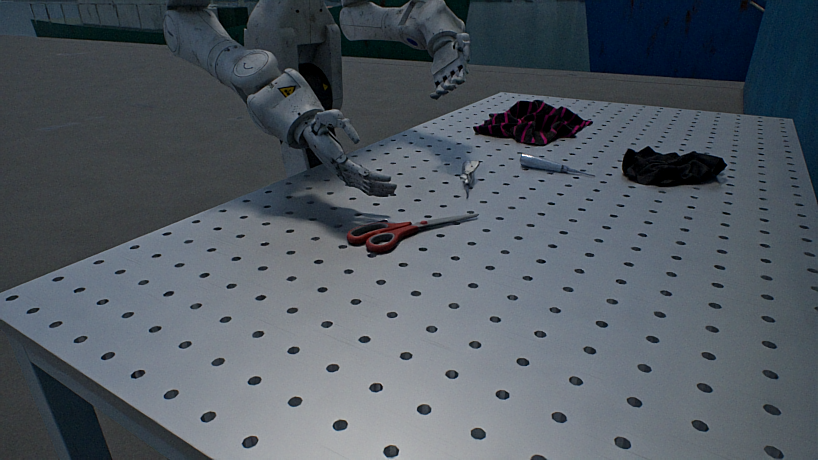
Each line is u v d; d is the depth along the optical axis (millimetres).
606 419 415
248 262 664
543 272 634
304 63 1262
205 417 427
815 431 402
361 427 410
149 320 547
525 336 516
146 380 462
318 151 779
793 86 2123
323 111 765
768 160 1045
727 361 479
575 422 413
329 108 1275
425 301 577
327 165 806
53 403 628
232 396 442
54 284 617
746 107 4692
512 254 679
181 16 998
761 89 3598
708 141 1181
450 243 710
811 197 857
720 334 517
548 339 512
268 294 593
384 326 534
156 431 428
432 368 473
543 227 756
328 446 393
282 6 1099
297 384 455
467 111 1501
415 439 398
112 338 519
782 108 2287
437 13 1090
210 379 462
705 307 561
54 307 571
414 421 415
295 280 621
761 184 916
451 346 503
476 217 791
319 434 404
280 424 413
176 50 1025
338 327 533
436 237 728
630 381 456
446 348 500
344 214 806
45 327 537
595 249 690
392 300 579
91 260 672
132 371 473
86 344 510
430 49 1111
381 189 771
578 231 742
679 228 749
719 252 688
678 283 608
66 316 555
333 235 736
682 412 422
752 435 399
